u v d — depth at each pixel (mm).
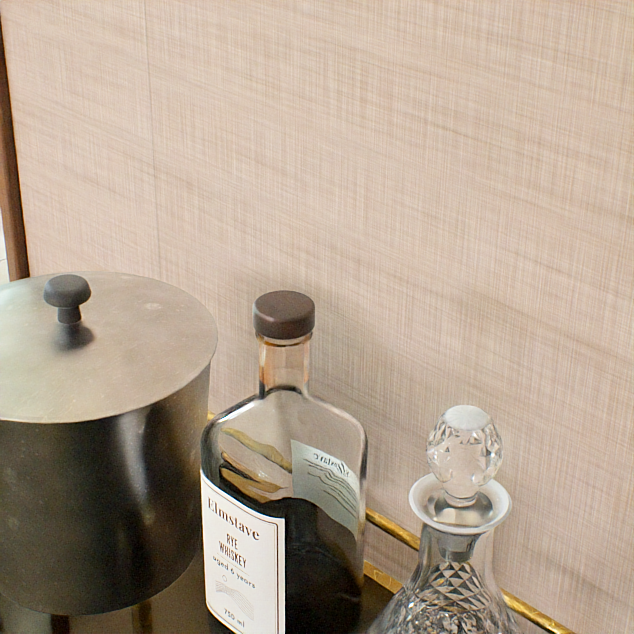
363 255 918
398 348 926
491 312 847
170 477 838
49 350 808
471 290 853
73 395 780
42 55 1126
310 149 918
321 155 912
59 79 1120
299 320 727
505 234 815
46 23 1104
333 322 968
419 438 944
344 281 942
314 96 896
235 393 1095
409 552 1000
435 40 800
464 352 879
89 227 1170
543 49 744
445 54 798
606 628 874
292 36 891
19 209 1244
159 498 838
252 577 784
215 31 948
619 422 802
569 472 847
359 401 979
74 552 833
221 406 1117
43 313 847
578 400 820
